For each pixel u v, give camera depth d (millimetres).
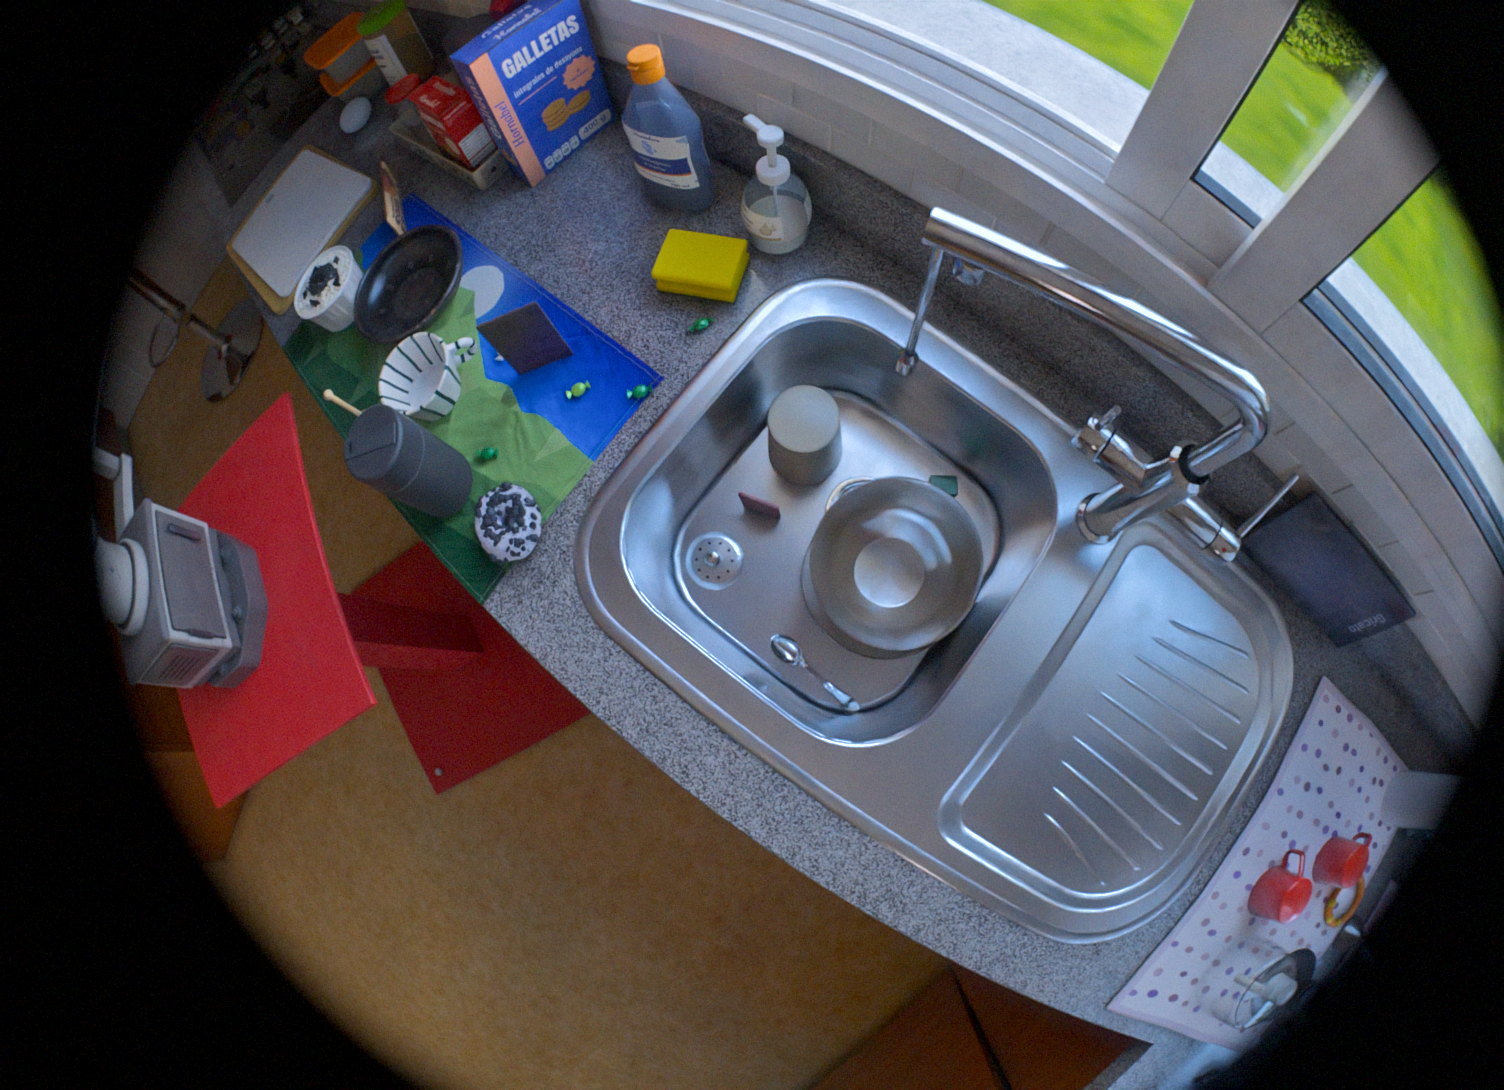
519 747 1392
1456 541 381
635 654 625
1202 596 637
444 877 1302
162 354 1742
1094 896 556
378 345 722
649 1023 1209
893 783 593
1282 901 468
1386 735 571
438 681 1428
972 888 560
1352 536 498
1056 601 635
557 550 655
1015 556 732
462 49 544
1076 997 517
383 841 1318
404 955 1219
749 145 701
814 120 621
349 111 792
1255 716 598
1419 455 375
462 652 1340
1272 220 357
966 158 532
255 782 591
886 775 595
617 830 1357
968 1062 760
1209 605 635
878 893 565
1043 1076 606
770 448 786
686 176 686
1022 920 547
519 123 668
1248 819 563
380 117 852
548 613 639
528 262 744
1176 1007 492
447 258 730
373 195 791
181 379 1704
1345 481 479
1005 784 595
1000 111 538
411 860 1309
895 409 828
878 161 621
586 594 640
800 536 819
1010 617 632
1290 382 454
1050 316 625
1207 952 514
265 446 714
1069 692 617
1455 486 353
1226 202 415
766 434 852
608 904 1305
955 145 526
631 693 619
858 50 534
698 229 749
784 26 554
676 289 710
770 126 579
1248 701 604
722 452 799
